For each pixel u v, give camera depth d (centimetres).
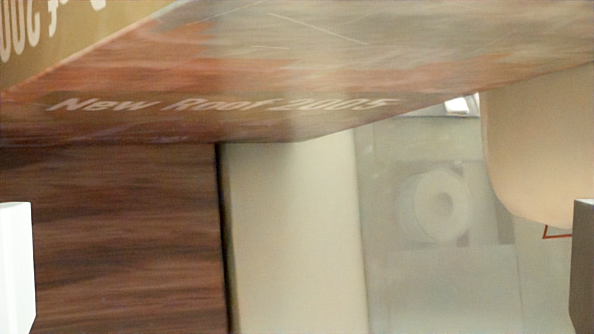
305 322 38.1
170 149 36.9
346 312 38.8
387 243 40.7
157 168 36.7
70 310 35.0
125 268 35.9
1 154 34.6
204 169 37.4
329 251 38.8
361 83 29.1
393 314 39.6
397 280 39.8
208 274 37.0
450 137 41.4
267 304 37.6
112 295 35.6
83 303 35.2
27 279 12.6
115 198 36.0
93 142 34.9
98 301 35.4
